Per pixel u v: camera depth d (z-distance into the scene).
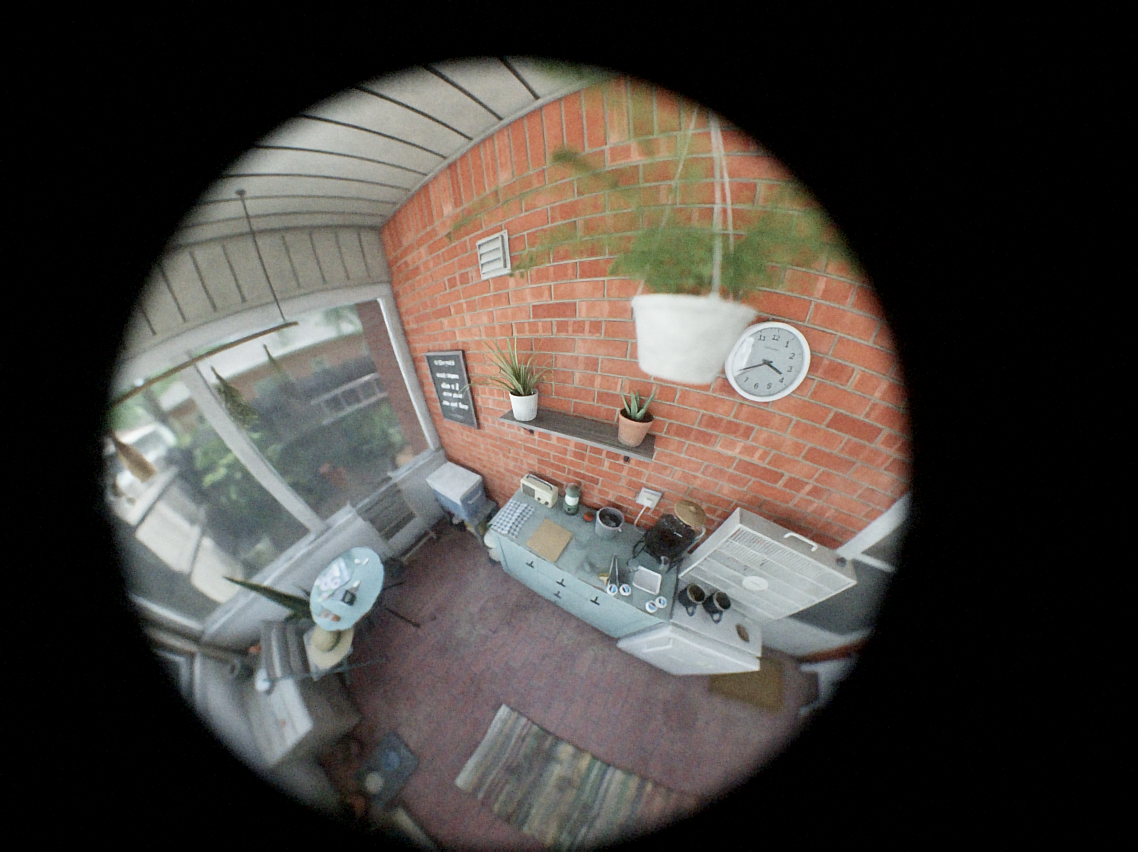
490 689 1.046
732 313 0.185
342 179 0.411
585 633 1.281
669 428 0.703
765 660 0.742
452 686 1.065
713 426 0.591
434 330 1.157
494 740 0.786
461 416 1.487
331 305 0.914
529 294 0.727
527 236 0.583
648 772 0.511
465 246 0.724
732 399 0.509
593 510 1.213
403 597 1.610
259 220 0.389
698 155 0.197
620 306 0.576
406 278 1.022
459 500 1.574
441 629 1.394
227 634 0.681
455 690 1.043
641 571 0.871
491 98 0.225
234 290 0.489
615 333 0.639
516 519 1.202
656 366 0.314
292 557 1.092
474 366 1.145
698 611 0.676
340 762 0.571
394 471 1.706
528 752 0.720
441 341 1.180
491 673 1.131
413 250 0.868
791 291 0.257
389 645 1.278
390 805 0.428
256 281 0.549
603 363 0.729
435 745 0.755
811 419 0.355
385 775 0.567
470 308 0.922
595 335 0.684
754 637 0.506
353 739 0.710
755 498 0.586
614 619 1.000
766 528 0.467
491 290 0.806
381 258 0.980
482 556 1.907
